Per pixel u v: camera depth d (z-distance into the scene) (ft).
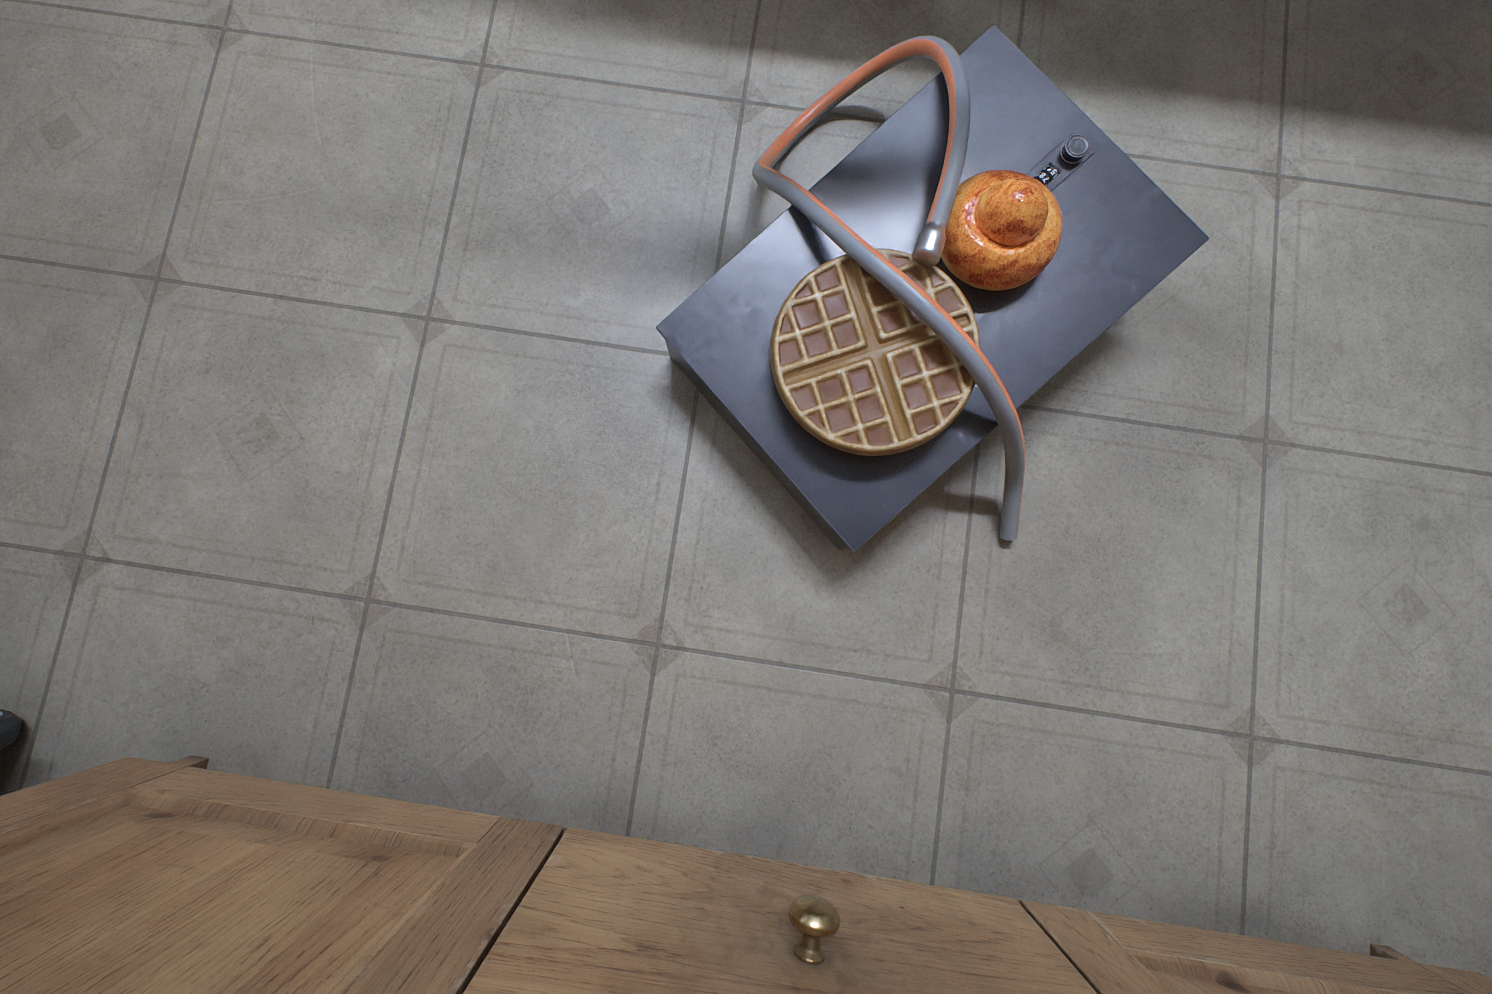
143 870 1.272
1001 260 1.673
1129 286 1.793
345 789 1.992
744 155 2.247
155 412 2.136
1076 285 1.803
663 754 2.005
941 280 1.710
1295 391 2.146
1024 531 2.089
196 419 2.133
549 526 2.091
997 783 1.995
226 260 2.200
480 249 2.205
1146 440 2.125
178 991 0.981
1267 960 1.598
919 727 2.015
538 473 2.112
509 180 2.236
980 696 2.026
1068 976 1.389
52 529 2.089
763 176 1.931
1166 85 2.280
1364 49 2.297
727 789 1.992
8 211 2.221
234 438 2.125
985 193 1.658
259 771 1.998
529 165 2.242
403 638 2.047
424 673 2.034
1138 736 2.012
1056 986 1.344
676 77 2.283
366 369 2.154
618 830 1.978
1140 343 2.166
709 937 1.330
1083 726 2.015
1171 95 2.275
